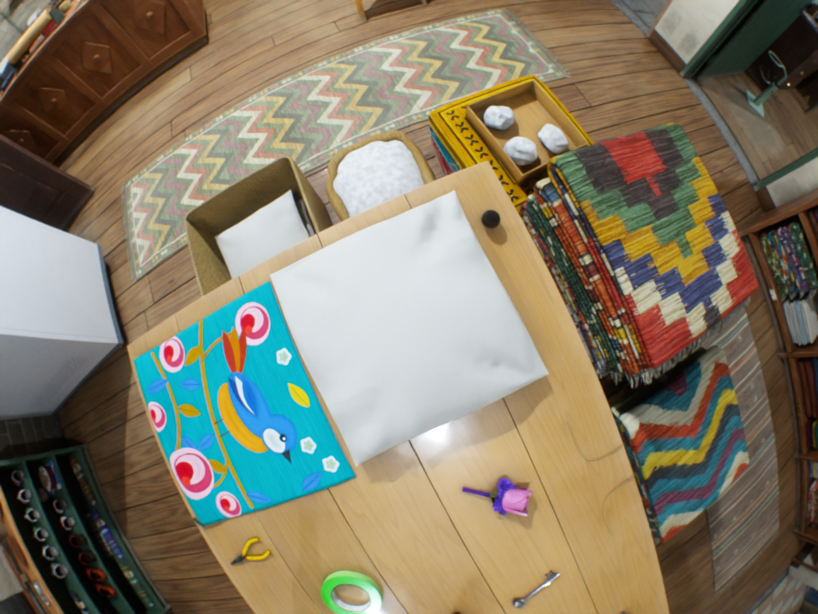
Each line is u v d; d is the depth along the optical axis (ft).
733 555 3.935
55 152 4.531
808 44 2.880
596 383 1.927
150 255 4.646
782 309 4.198
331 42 5.161
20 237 2.374
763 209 4.803
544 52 5.122
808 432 3.811
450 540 1.810
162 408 1.809
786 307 4.150
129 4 3.043
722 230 2.105
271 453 1.865
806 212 3.096
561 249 2.617
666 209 2.116
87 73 3.662
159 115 5.046
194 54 5.247
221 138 4.896
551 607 1.728
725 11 3.078
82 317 3.402
